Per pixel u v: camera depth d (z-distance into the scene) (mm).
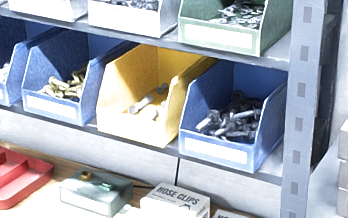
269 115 1182
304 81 843
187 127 1240
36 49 1393
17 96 1437
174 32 1184
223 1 1265
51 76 1456
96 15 1209
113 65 1316
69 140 1786
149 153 1661
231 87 1390
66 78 1505
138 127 1264
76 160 1804
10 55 1607
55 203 1620
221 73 1328
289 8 1155
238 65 1370
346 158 903
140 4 1222
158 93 1452
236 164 1181
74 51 1510
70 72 1513
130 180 1614
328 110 1337
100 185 1583
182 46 1151
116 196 1557
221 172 1572
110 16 1194
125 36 1204
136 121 1261
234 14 1200
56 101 1344
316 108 1378
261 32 1061
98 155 1755
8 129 1890
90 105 1347
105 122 1302
